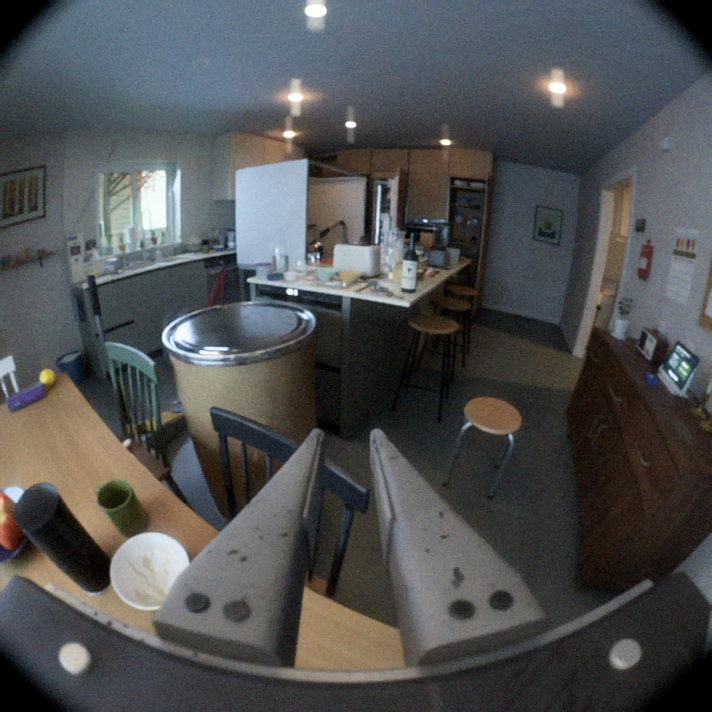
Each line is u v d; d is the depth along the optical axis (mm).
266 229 2925
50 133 1283
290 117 2738
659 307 1279
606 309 3221
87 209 2012
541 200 3850
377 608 910
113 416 1821
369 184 4493
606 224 2521
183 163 2841
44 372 791
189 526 480
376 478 99
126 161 2212
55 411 704
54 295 1946
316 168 5085
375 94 2100
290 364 964
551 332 4000
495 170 4008
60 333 2086
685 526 476
